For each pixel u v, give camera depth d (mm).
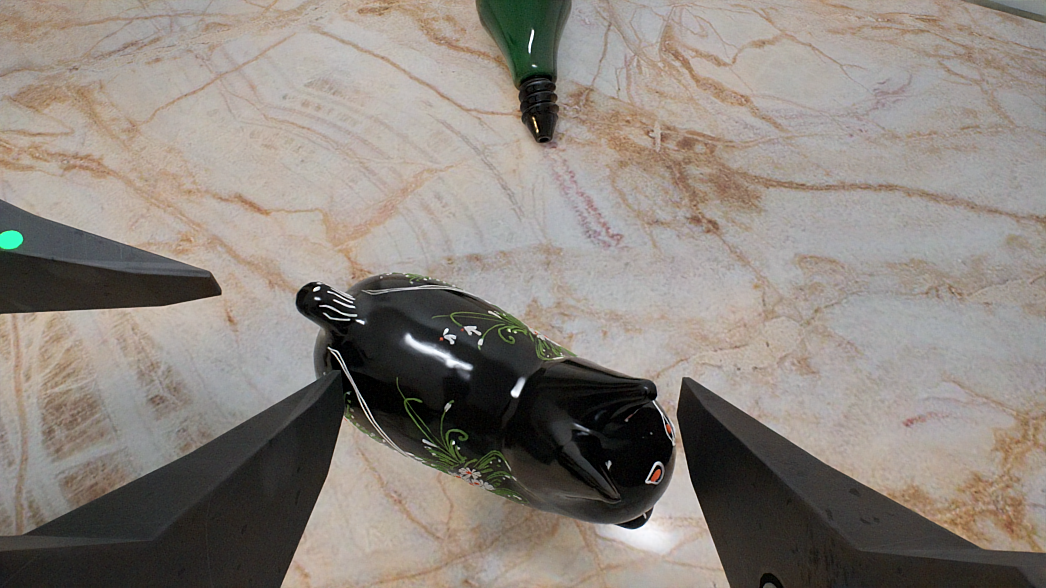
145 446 267
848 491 81
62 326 296
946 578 56
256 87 365
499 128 343
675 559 240
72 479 262
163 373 283
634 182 323
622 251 304
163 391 279
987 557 58
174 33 390
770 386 270
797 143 331
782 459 90
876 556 66
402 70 367
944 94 344
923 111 339
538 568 240
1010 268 293
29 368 286
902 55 359
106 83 372
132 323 295
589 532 245
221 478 81
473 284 299
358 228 316
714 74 357
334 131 347
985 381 268
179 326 294
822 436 259
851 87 349
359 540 247
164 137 349
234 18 394
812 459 90
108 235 320
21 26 400
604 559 241
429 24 384
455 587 238
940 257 297
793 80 353
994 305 284
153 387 280
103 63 380
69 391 280
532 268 302
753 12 380
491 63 367
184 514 73
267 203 325
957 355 274
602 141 336
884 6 379
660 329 285
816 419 263
